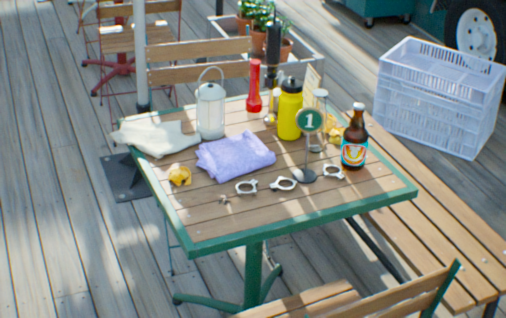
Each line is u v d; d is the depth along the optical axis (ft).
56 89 12.935
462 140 11.145
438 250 6.968
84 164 10.935
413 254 6.906
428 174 8.165
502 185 10.686
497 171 11.029
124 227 9.482
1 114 12.062
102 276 8.625
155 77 8.422
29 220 9.514
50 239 9.187
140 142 6.668
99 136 11.509
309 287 8.608
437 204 7.652
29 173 10.507
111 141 11.389
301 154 6.692
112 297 8.315
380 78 11.580
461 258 6.867
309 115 5.994
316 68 9.635
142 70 9.620
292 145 6.827
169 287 8.515
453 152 11.407
